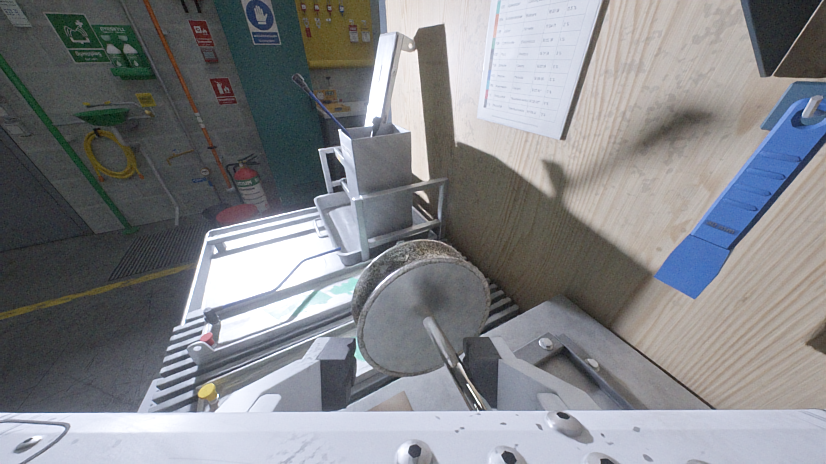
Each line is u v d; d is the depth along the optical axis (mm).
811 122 219
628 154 353
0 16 1578
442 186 725
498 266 671
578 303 486
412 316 106
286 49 1894
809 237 243
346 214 1012
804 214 242
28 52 1685
